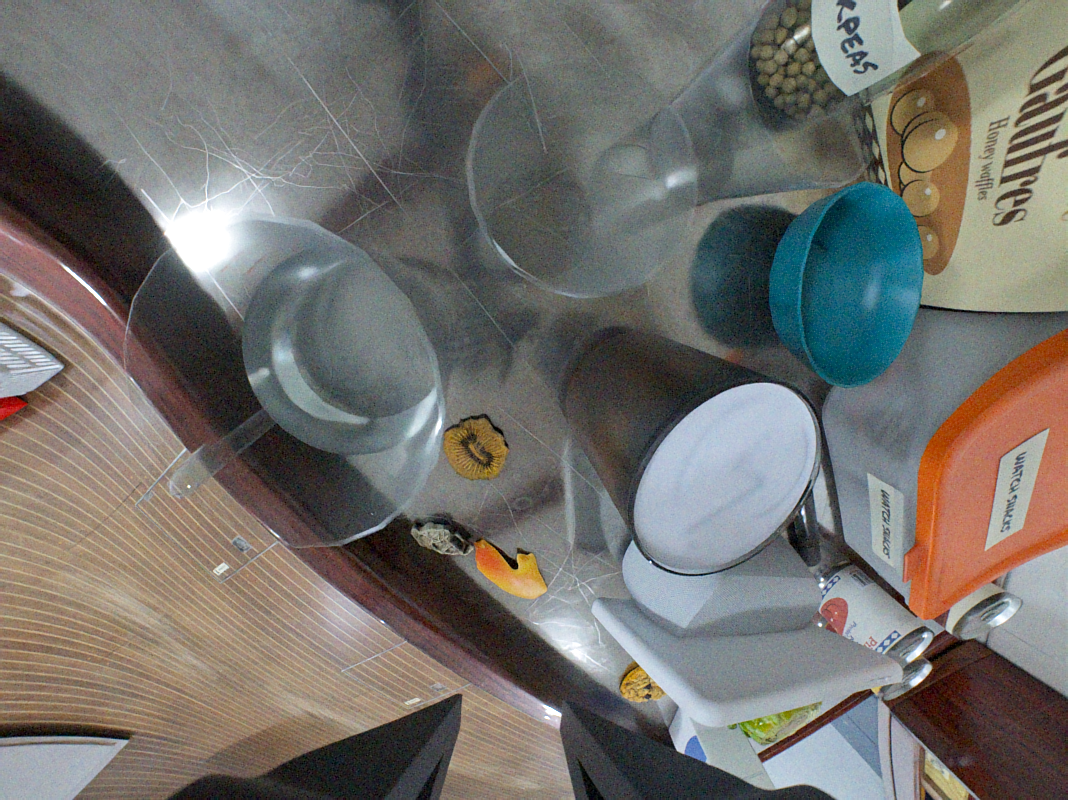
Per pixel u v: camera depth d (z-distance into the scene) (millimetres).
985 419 143
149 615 1260
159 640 1319
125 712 1457
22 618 1165
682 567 134
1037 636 351
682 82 169
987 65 137
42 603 1154
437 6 139
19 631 1184
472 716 1794
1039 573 306
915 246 168
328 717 1667
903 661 275
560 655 313
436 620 227
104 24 122
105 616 1226
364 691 1598
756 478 125
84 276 122
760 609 203
